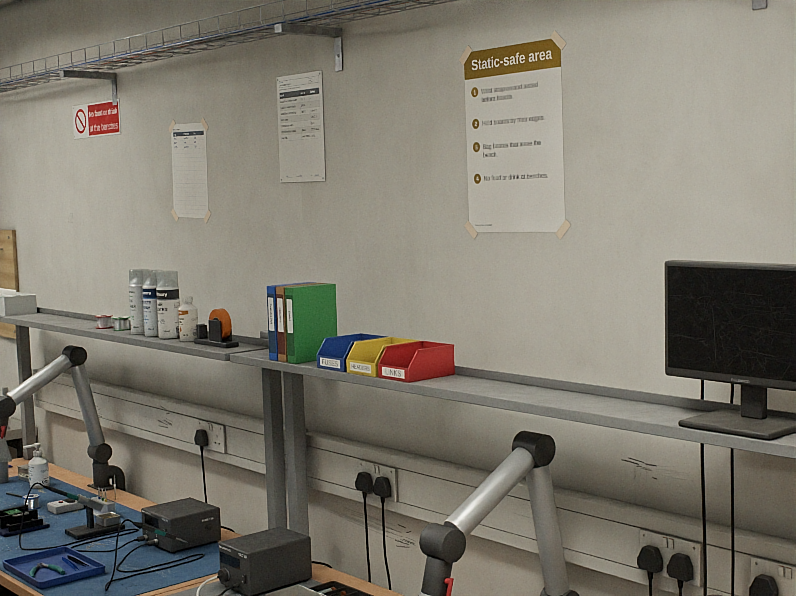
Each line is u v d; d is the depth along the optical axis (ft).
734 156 7.196
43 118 14.555
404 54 9.400
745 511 7.351
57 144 14.314
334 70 10.095
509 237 8.697
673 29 7.451
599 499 8.151
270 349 9.672
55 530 11.715
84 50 12.262
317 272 10.524
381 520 10.132
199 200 11.929
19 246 15.434
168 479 12.918
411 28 9.311
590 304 8.165
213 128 11.621
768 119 6.997
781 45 6.889
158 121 12.423
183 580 10.105
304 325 9.460
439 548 7.228
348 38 9.915
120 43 12.909
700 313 6.668
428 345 8.853
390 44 9.517
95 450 13.249
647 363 7.835
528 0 8.356
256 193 11.148
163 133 12.365
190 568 10.425
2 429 12.463
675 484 7.744
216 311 10.600
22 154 15.120
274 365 9.601
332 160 10.222
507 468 7.667
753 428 6.335
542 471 7.845
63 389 14.402
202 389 12.204
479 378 8.473
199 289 12.079
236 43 10.983
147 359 13.045
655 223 7.689
